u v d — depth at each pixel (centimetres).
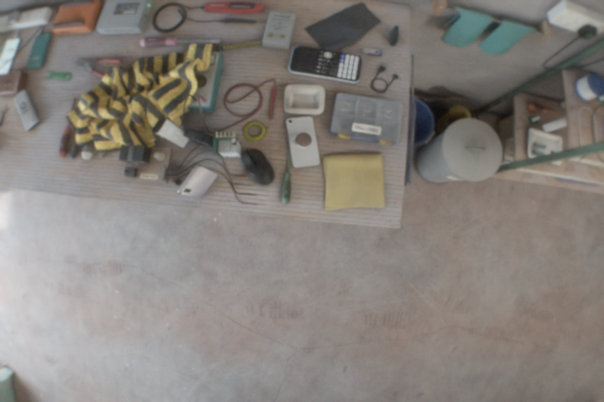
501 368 171.7
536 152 128.9
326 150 85.4
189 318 172.4
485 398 170.9
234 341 172.1
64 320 171.9
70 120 84.2
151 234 174.0
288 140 85.4
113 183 84.9
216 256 173.8
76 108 84.6
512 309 173.1
